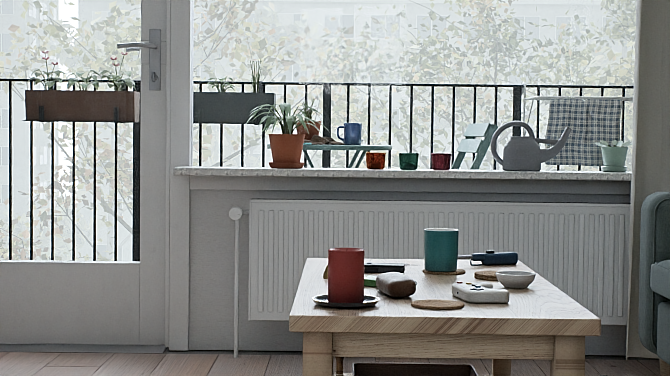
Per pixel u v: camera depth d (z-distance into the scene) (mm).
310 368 2173
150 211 4233
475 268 2939
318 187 4197
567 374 2171
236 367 3934
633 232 3901
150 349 4209
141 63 4211
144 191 4230
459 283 2438
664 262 3359
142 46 4144
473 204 4053
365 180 4195
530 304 2321
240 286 4234
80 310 4250
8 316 4252
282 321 4238
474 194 4215
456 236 2802
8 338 4255
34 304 4250
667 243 3443
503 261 3023
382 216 4053
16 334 4254
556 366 2171
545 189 4193
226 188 4199
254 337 4241
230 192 4220
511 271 2620
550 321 2143
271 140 4066
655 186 3883
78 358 4062
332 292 2261
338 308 2236
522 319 2143
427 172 4003
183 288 4215
